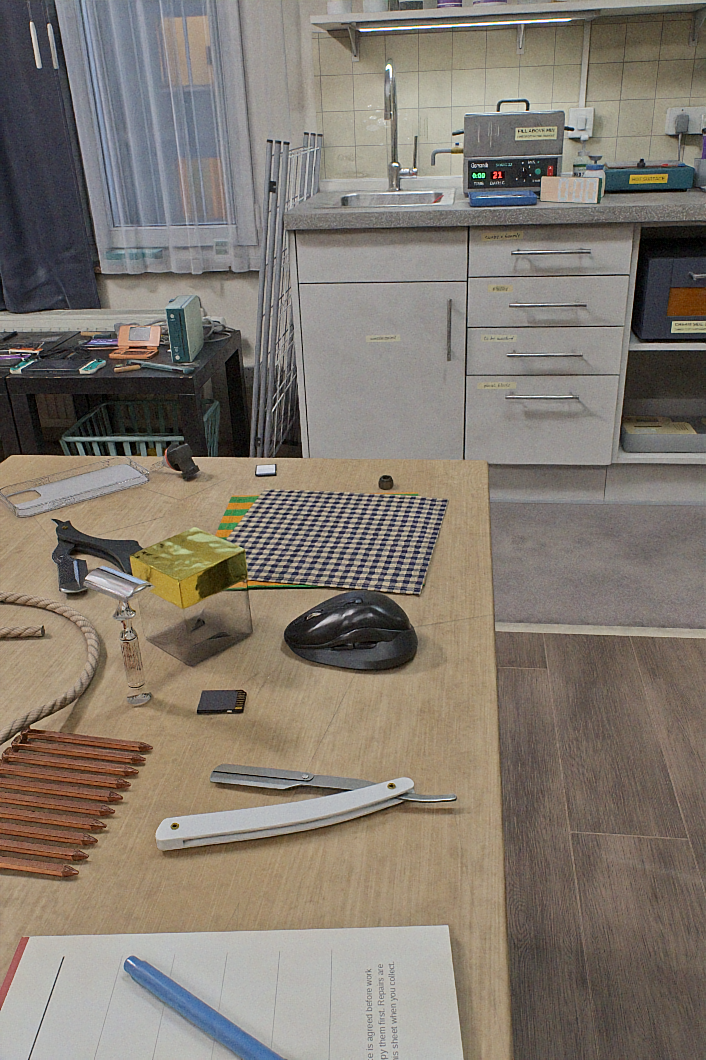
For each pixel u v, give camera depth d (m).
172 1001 0.387
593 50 2.538
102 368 2.508
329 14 2.410
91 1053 0.374
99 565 0.794
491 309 2.341
